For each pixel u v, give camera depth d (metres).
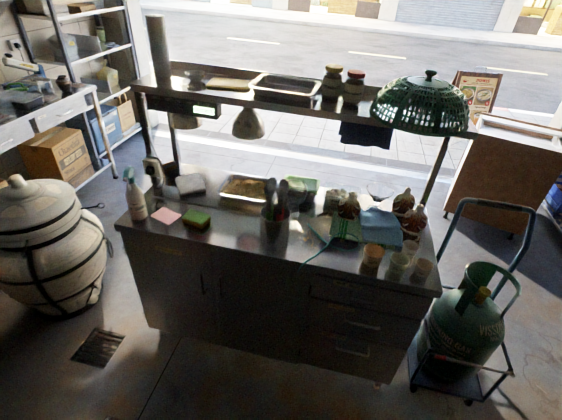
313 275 1.339
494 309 1.498
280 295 1.427
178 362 1.806
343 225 1.459
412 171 3.641
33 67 2.573
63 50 2.625
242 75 1.455
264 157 3.689
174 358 1.822
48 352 1.806
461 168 2.670
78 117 3.112
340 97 1.331
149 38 1.313
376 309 1.345
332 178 3.422
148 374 1.746
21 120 2.124
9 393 1.633
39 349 1.817
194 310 1.635
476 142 2.524
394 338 1.423
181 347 1.875
